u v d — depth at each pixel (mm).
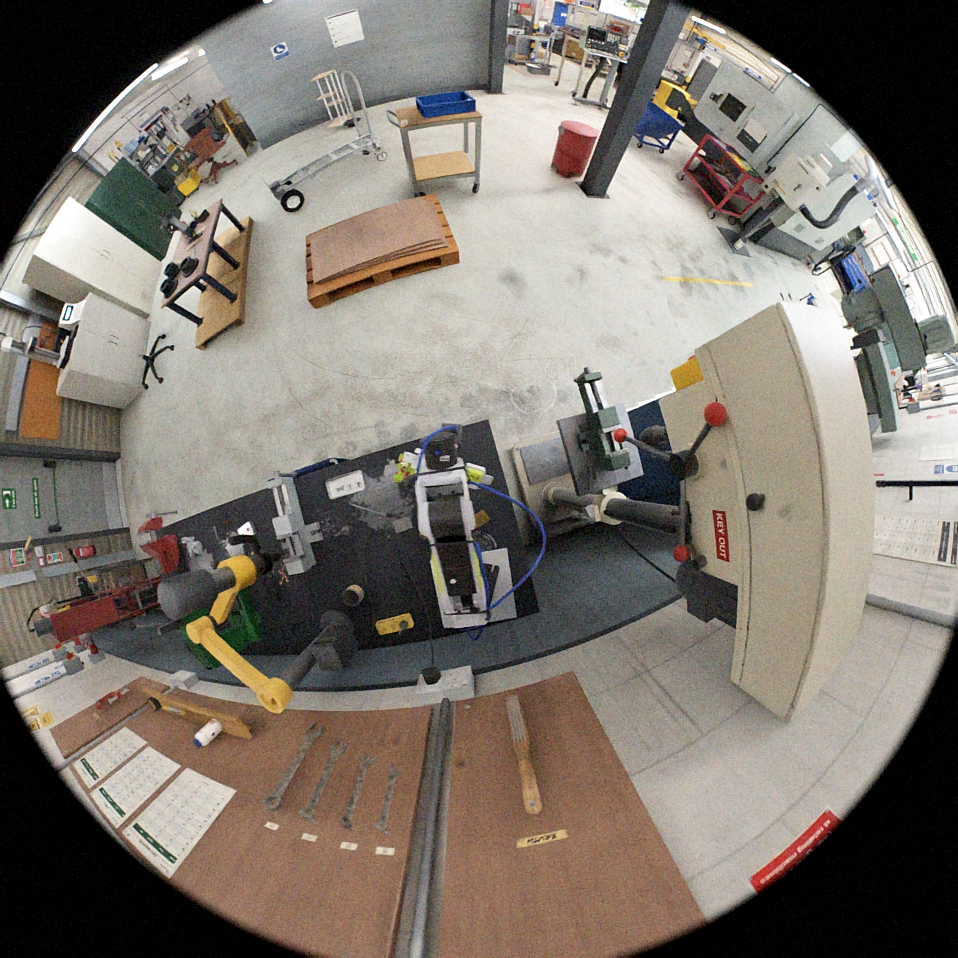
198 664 795
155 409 1858
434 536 422
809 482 177
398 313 1865
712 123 1020
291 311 1871
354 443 1842
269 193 1923
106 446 1642
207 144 1235
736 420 278
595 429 923
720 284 1879
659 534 1212
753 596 274
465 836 198
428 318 1863
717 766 176
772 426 220
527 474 1773
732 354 252
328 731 467
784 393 191
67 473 1074
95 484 1483
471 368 1853
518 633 834
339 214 1898
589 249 1880
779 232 1485
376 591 926
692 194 1919
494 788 289
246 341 1867
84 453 1289
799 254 1752
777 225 1370
